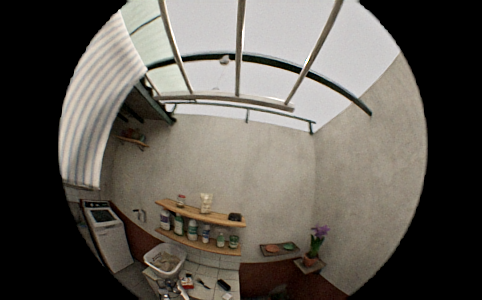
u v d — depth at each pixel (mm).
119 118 918
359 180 445
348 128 628
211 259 668
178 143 1054
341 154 699
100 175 527
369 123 391
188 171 973
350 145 599
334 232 483
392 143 181
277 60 334
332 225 548
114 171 818
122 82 97
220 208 887
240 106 1181
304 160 1086
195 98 270
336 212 574
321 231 504
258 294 418
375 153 332
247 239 794
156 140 1044
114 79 72
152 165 948
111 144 808
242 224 675
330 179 787
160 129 1091
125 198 740
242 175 1001
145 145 936
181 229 664
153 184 883
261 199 938
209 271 538
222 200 914
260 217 879
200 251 694
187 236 672
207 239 675
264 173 1019
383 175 232
